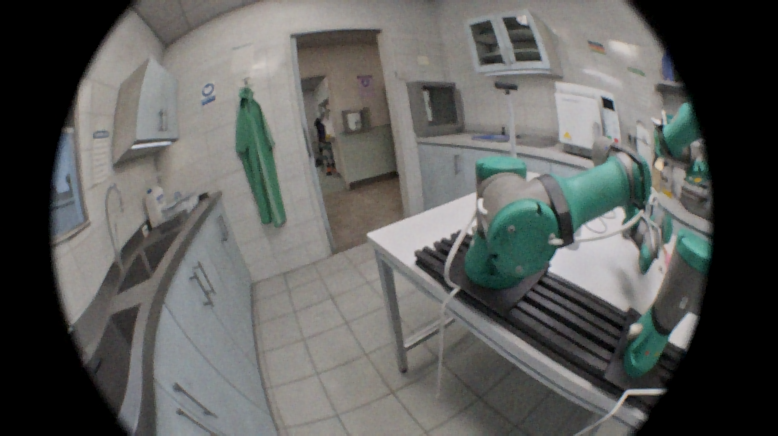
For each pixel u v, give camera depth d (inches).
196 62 42.74
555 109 53.90
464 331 48.04
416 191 98.17
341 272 78.05
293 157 72.24
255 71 56.50
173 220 34.53
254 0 40.27
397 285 67.95
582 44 26.71
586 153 36.04
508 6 43.13
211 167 59.77
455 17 68.07
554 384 9.01
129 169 27.42
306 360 46.03
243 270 67.06
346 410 33.58
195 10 18.89
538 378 10.45
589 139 32.43
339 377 41.43
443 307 14.62
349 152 160.58
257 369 37.86
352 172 166.00
